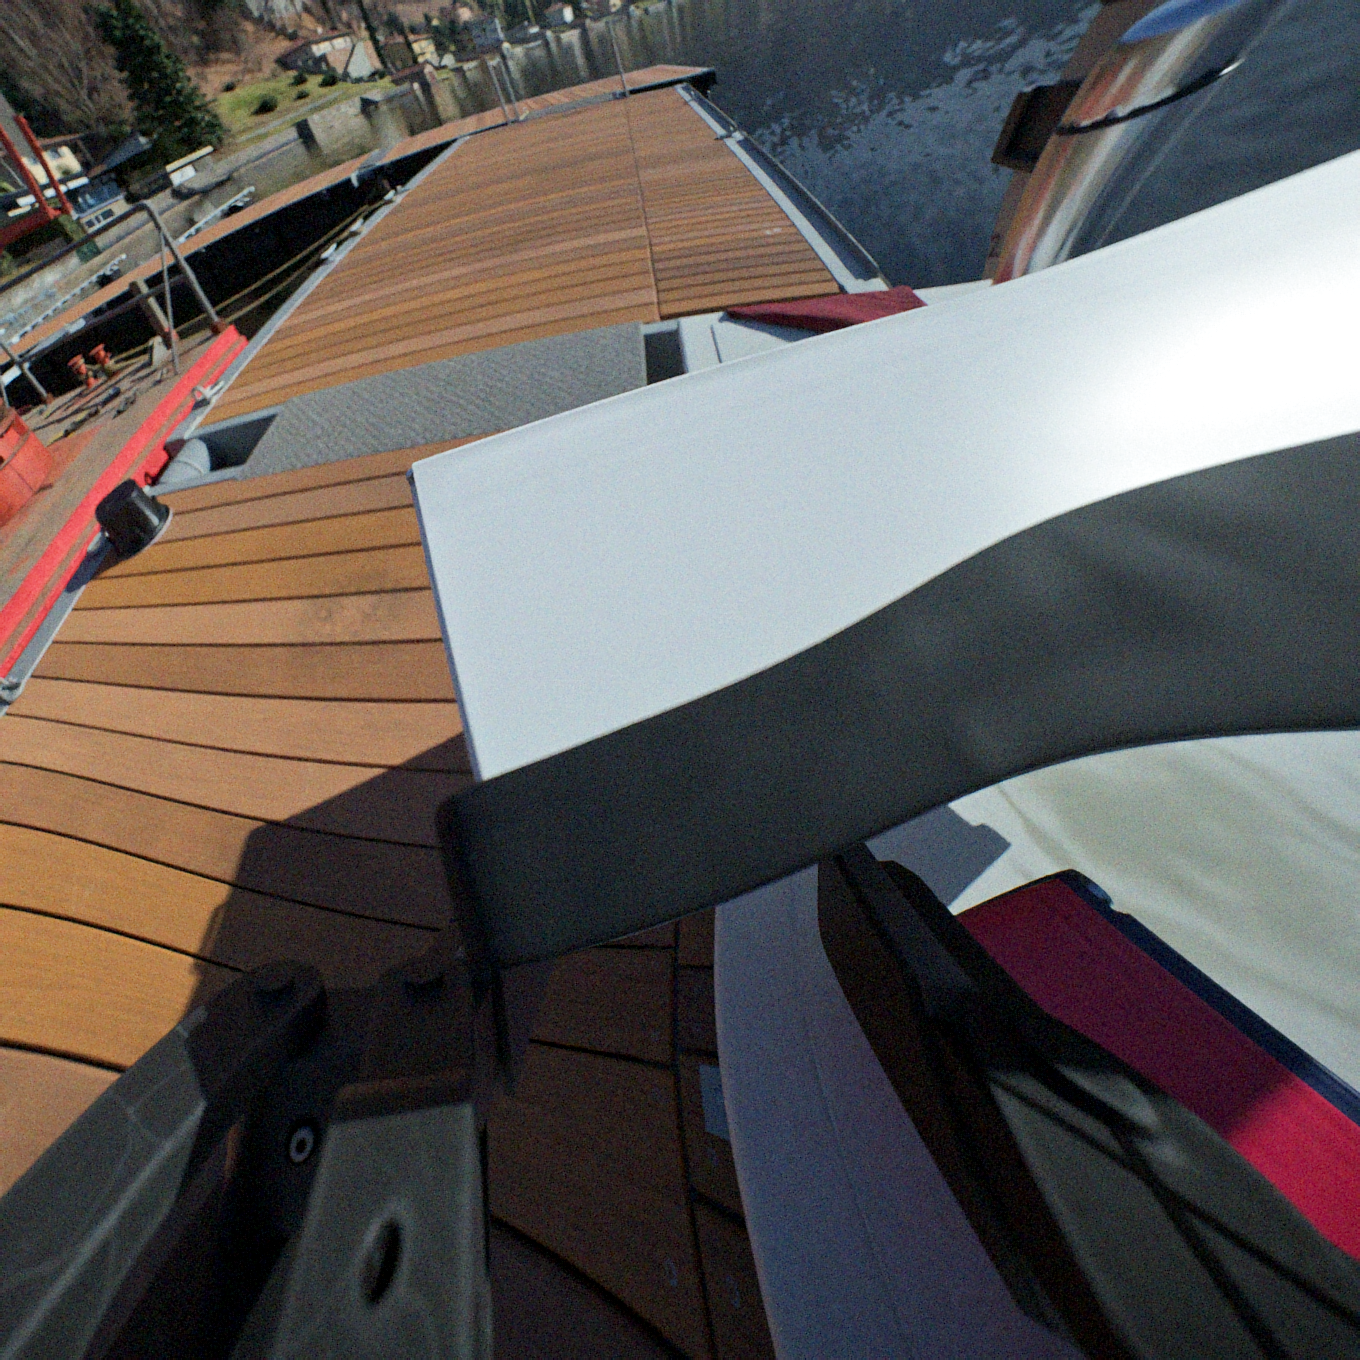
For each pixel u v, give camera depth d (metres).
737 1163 0.238
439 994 0.061
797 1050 0.250
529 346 2.072
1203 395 0.050
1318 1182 0.134
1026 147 0.781
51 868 1.119
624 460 0.062
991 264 0.887
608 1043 0.655
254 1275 0.054
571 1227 0.573
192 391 2.751
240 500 1.983
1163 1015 0.145
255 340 3.239
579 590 0.054
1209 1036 0.143
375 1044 0.053
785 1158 0.234
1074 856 0.268
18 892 1.102
